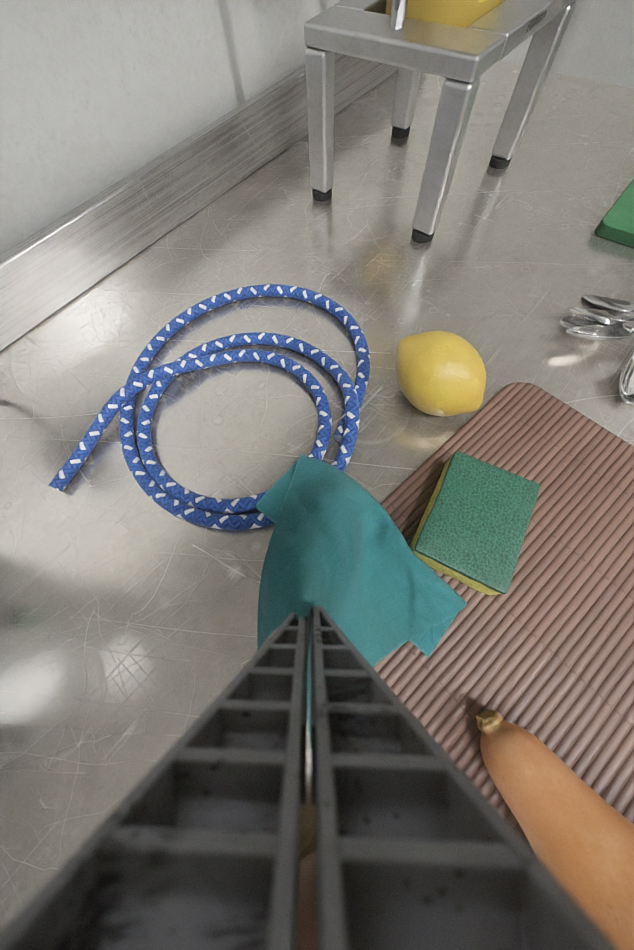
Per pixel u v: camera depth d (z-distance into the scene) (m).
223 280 0.362
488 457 0.253
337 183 0.416
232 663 0.215
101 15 0.282
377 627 0.210
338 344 0.313
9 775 0.201
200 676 0.213
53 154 0.309
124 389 0.283
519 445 0.255
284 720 0.070
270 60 0.400
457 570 0.202
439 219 0.341
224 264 0.373
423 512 0.241
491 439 0.259
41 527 0.264
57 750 0.204
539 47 0.317
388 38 0.262
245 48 0.374
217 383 0.307
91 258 0.358
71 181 0.329
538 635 0.205
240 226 0.398
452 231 0.363
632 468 0.241
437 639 0.207
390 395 0.286
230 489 0.263
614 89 0.449
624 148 0.396
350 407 0.258
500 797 0.177
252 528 0.243
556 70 0.937
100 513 0.265
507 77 0.486
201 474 0.271
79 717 0.210
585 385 0.274
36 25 0.261
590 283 0.317
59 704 0.214
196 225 0.406
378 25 0.272
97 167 0.338
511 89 0.472
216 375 0.310
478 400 0.244
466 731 0.189
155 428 0.292
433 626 0.203
